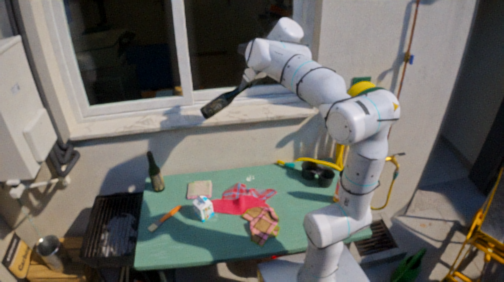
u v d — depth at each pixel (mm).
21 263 1469
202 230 1253
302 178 1527
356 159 765
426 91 1552
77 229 1692
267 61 870
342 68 1383
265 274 1176
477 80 2417
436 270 1790
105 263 1211
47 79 1132
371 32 1297
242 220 1304
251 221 1264
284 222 1297
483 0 2142
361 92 1317
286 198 1414
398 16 1268
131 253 1211
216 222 1291
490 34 2157
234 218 1312
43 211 1558
